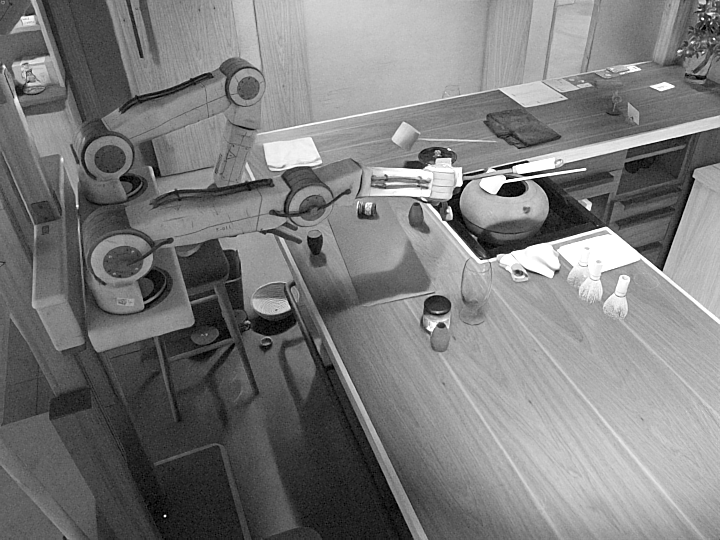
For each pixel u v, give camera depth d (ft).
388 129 7.602
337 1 12.280
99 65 11.308
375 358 4.603
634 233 8.625
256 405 8.148
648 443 3.964
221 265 6.976
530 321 4.881
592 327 4.814
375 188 3.756
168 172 12.905
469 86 14.647
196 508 6.213
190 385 8.439
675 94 8.295
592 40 10.759
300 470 7.364
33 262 3.319
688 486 3.715
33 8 10.348
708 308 8.625
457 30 13.658
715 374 4.407
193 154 12.881
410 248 5.652
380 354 4.634
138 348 9.012
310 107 13.261
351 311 5.015
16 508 4.839
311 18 12.285
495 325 4.854
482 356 4.597
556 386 4.356
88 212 4.160
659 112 7.856
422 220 5.910
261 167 6.916
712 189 7.996
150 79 11.663
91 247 3.096
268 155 7.024
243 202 3.401
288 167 6.891
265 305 9.649
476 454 3.931
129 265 3.161
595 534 3.493
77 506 4.849
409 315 4.964
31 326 3.622
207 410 8.096
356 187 3.674
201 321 9.295
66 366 3.888
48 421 5.511
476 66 14.393
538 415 4.161
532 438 4.017
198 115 4.334
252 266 10.490
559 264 5.272
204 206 3.323
